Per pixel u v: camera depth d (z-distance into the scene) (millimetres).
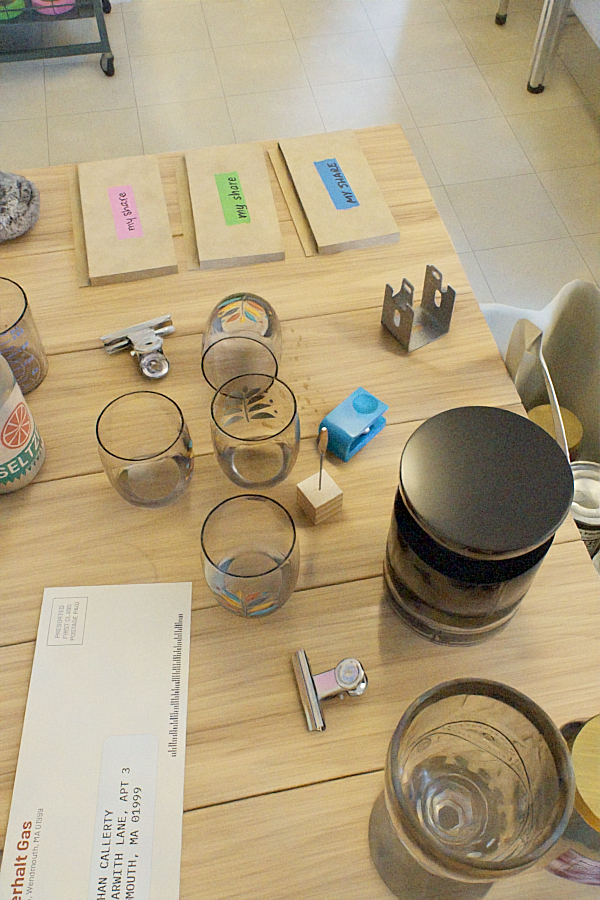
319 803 520
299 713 551
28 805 519
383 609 592
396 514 520
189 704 555
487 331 740
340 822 514
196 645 578
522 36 2366
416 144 2099
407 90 2228
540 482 483
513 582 500
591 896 492
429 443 499
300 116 2167
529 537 462
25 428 609
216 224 805
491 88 2229
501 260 1864
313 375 713
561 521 468
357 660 546
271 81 2255
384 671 567
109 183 840
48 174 865
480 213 1952
